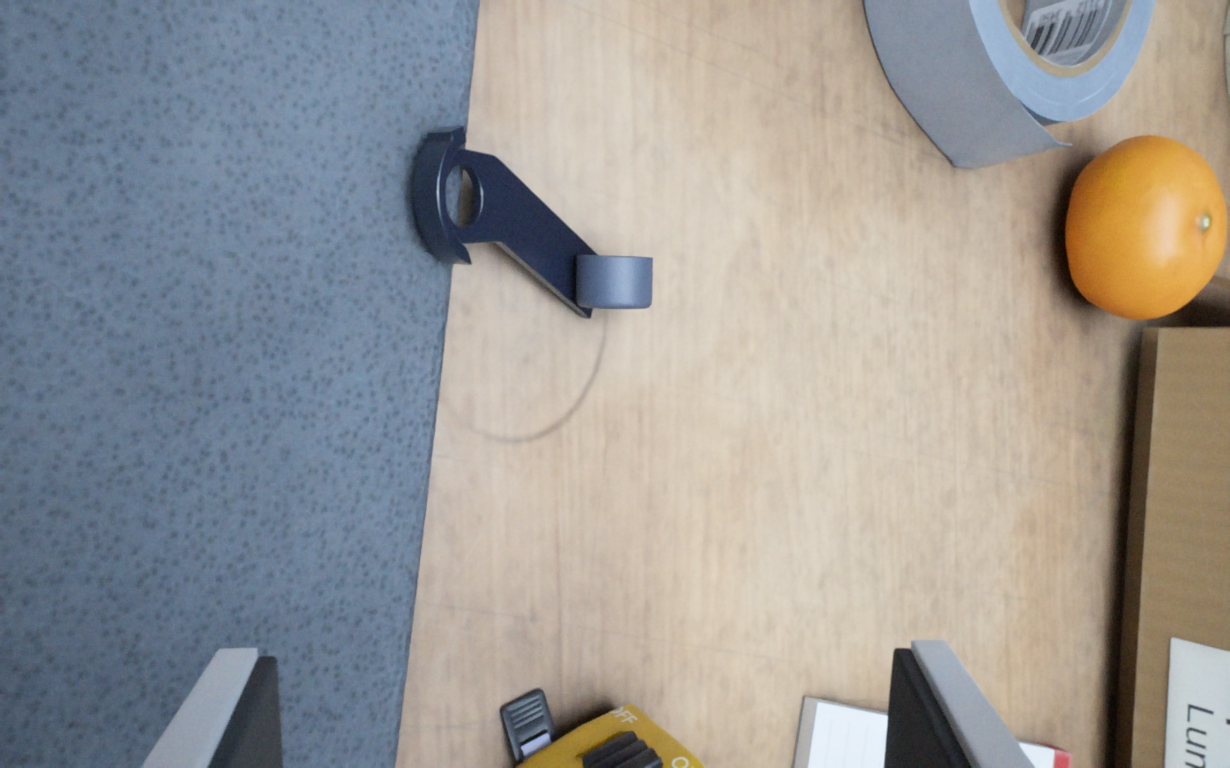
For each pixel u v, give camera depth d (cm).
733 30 34.6
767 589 36.3
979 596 42.3
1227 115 50.0
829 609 37.9
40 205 22.6
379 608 26.8
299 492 25.6
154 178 23.7
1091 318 45.4
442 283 27.4
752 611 36.0
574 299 30.9
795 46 36.1
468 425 30.0
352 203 26.0
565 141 31.4
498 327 30.4
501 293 30.4
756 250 35.5
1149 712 44.6
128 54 23.4
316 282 25.6
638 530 33.3
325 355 25.8
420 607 29.5
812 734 36.6
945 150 39.8
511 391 30.7
